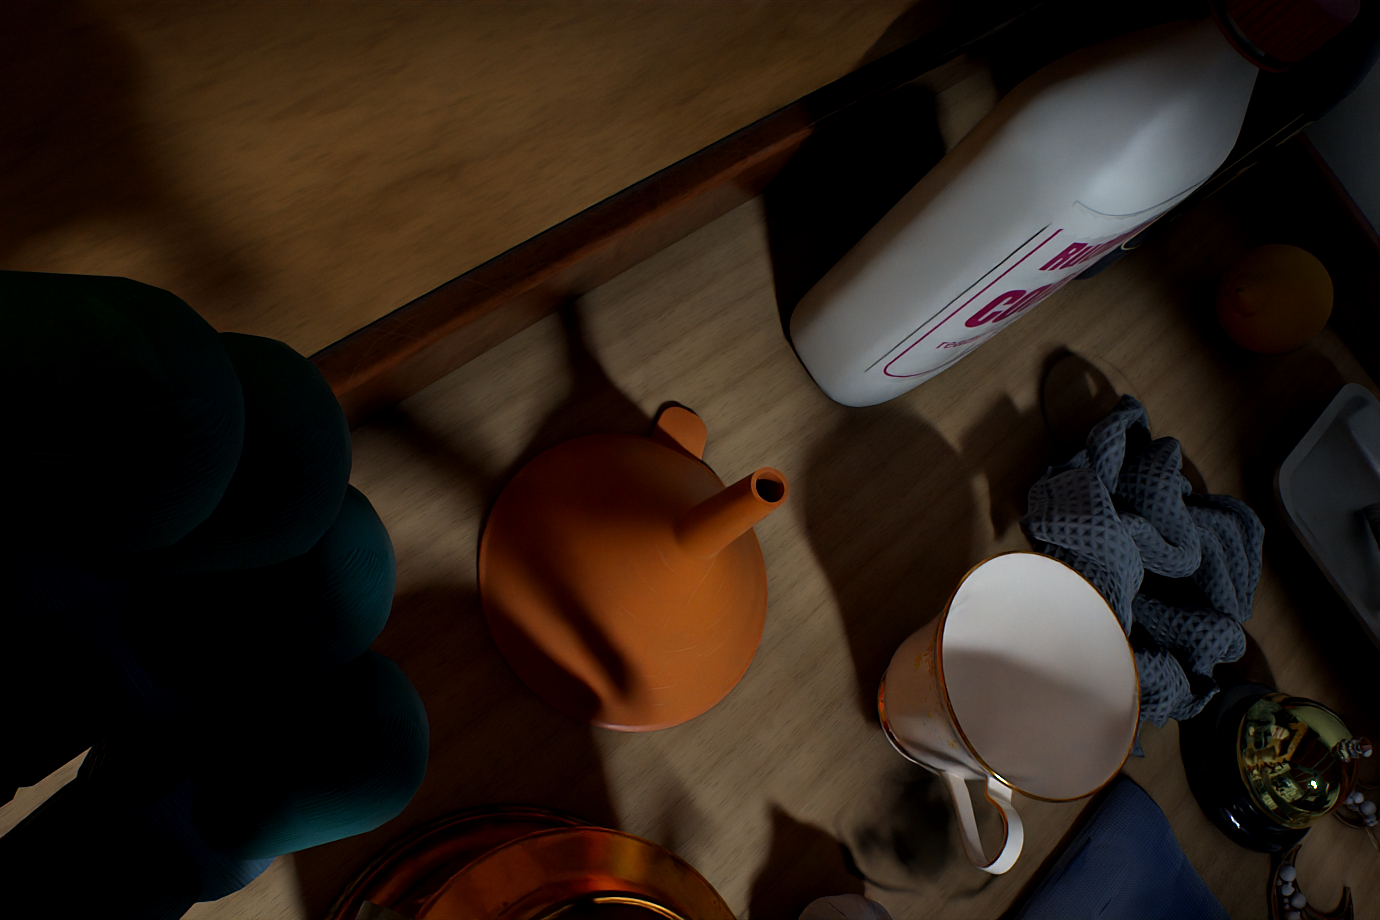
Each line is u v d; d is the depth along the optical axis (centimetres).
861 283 44.9
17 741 8.6
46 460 5.7
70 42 15.1
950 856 46.4
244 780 9.7
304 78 19.9
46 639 8.7
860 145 56.2
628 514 38.6
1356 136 67.4
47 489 5.7
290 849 10.3
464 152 27.3
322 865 36.3
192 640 9.0
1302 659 59.1
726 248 50.7
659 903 29.8
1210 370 62.8
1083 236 37.8
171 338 6.0
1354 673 60.7
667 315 48.3
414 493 41.3
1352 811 57.5
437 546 41.1
